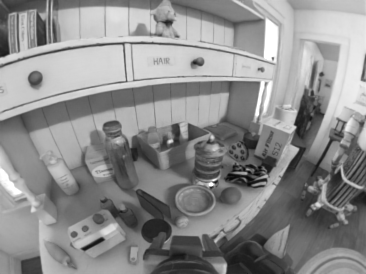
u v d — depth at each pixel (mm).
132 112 643
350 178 743
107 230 264
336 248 685
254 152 710
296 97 2020
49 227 301
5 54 175
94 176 485
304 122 2546
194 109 857
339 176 891
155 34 392
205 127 986
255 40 665
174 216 401
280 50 1348
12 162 246
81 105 493
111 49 248
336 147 1536
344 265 498
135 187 504
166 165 583
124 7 385
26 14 143
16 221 505
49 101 220
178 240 129
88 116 530
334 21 880
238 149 625
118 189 489
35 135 415
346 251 607
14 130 292
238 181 509
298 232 975
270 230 1061
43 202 303
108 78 276
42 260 199
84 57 225
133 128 683
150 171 587
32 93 190
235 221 562
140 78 319
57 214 352
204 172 454
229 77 490
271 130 557
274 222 1131
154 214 377
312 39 1272
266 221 1157
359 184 666
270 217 1191
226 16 609
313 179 1590
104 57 249
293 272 231
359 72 950
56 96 225
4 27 132
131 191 485
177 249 113
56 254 209
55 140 478
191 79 403
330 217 1014
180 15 523
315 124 3588
